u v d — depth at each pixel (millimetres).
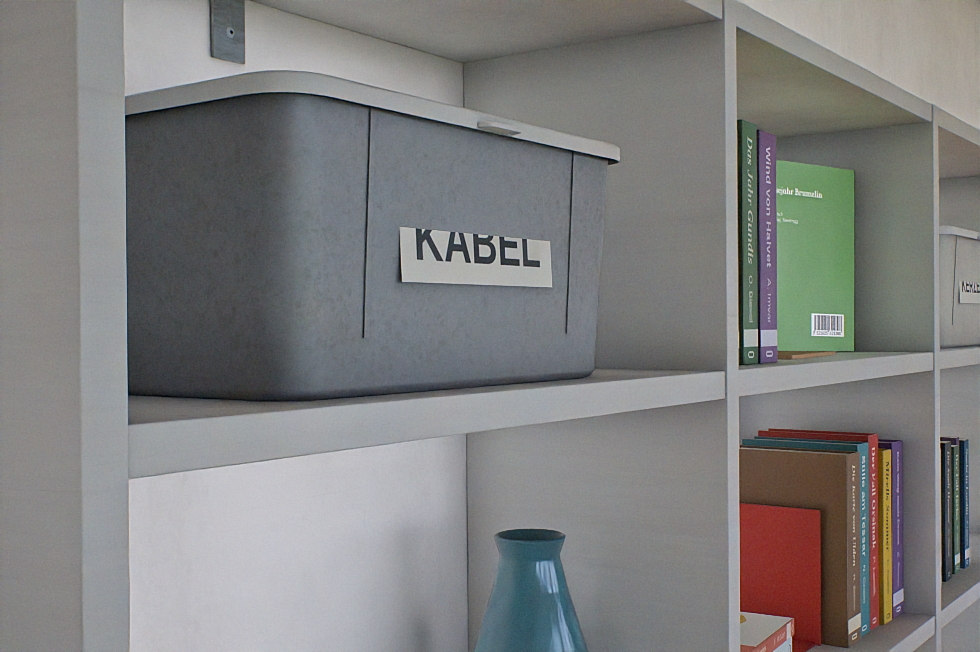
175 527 805
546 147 760
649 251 965
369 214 622
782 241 1380
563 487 1015
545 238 764
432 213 667
